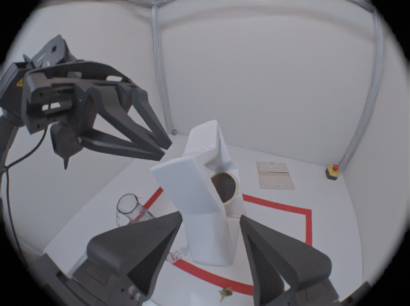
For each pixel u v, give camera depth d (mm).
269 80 525
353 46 200
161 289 208
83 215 378
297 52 385
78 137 69
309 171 569
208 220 78
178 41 592
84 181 435
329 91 393
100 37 325
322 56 329
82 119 65
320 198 417
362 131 336
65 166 123
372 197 202
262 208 443
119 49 445
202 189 71
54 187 281
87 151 443
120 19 358
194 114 838
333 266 160
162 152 99
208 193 72
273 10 314
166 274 253
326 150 535
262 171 612
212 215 78
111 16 307
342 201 360
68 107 62
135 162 722
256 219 408
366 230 163
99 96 60
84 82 63
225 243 70
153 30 559
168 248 67
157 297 182
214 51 557
